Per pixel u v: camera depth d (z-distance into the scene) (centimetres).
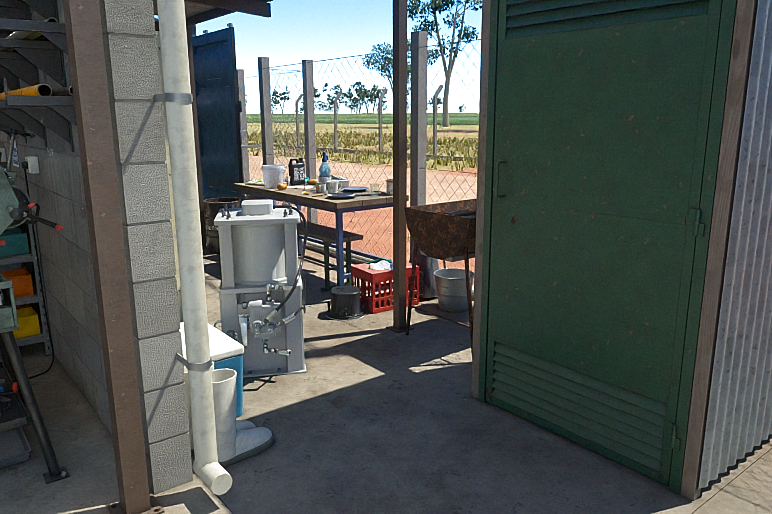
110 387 202.5
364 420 279.6
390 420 279.4
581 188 237.1
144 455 210.9
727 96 191.6
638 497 222.1
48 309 352.6
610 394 240.2
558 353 257.1
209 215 617.2
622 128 220.3
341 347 367.9
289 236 315.9
